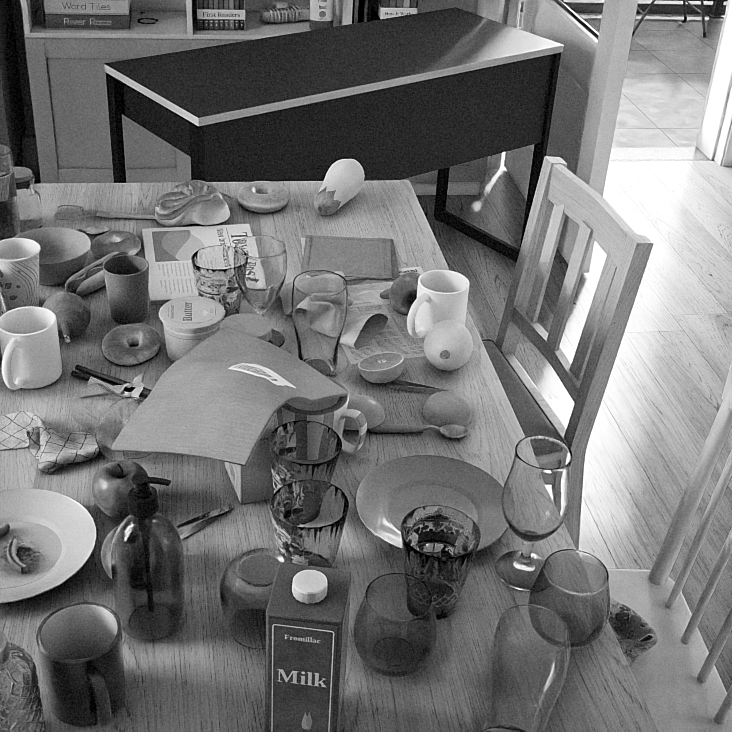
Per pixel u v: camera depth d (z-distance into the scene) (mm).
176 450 1317
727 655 2244
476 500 1423
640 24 6448
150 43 3635
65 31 3615
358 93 2866
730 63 4423
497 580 1311
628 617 1622
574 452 2085
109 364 1667
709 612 2347
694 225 4051
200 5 3658
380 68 2990
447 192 4157
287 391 1354
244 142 2728
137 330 1707
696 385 3114
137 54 3648
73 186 2219
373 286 1924
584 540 2523
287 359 1486
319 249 2026
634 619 1621
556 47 3267
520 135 3370
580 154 3540
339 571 1041
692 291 3603
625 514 2611
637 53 5930
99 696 1039
